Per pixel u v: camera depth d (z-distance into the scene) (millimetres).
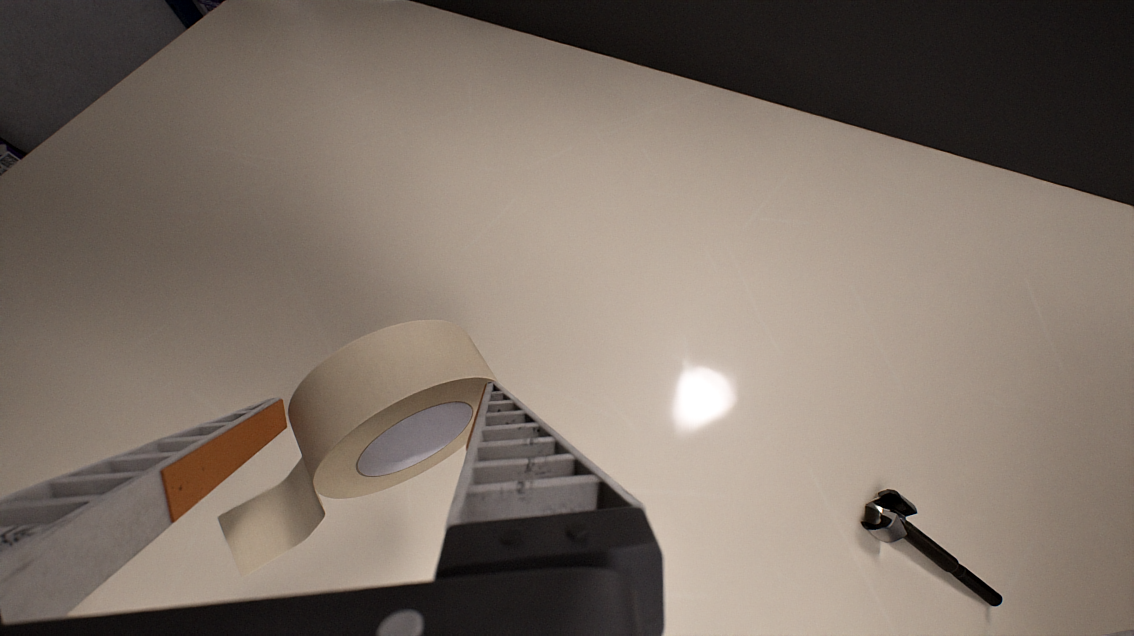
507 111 534
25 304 432
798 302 418
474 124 525
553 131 518
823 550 330
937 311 412
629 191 478
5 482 361
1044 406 373
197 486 135
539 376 392
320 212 474
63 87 976
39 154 518
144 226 470
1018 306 412
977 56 413
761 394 381
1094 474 349
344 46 592
